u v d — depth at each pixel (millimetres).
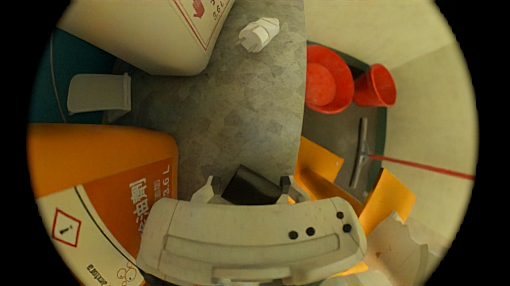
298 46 158
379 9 220
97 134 54
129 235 62
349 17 380
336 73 773
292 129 163
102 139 55
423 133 343
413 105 422
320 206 102
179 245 71
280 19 157
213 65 163
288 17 157
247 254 71
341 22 441
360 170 834
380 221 190
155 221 82
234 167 166
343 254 56
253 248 76
